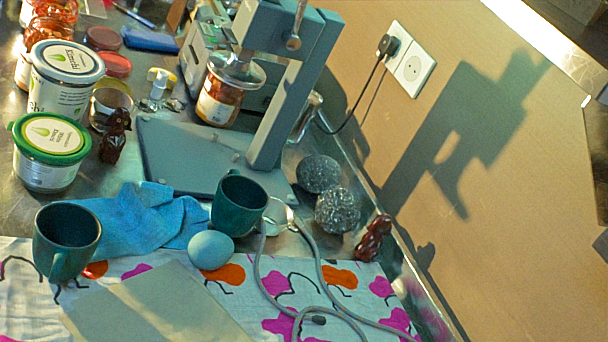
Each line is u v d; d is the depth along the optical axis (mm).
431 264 1094
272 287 960
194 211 1010
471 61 1072
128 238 903
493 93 1019
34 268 786
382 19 1310
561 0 759
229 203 950
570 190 869
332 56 1462
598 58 585
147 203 947
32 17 1121
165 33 1511
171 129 1166
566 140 885
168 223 956
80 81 928
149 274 867
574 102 880
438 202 1100
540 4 707
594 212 831
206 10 1587
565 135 888
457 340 970
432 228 1104
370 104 1310
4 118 995
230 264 961
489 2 711
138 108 1196
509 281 942
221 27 1400
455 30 1115
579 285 835
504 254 957
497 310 954
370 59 1330
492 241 982
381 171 1250
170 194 1020
